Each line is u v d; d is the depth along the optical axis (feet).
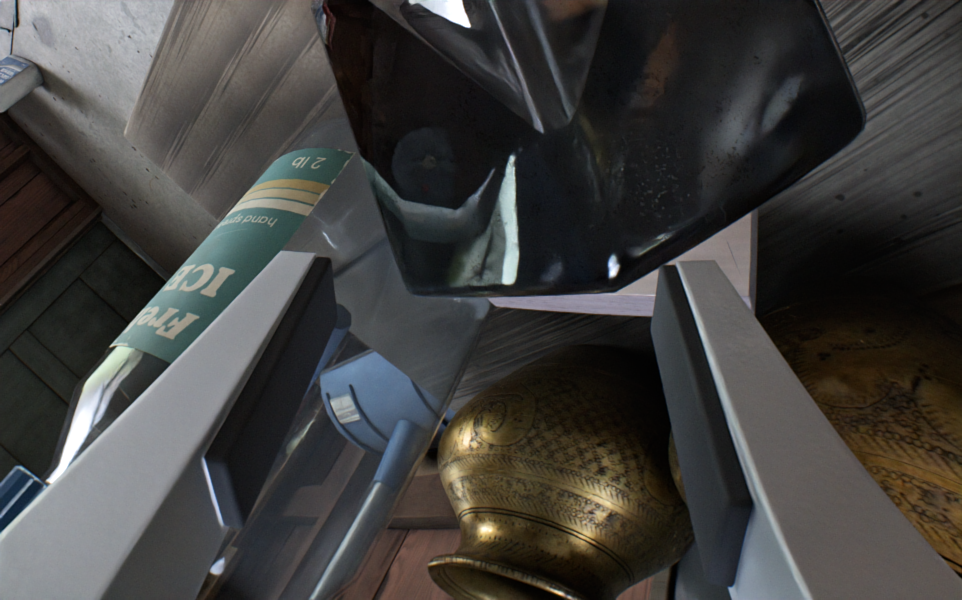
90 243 8.273
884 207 0.570
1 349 6.948
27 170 8.420
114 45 6.126
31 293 7.524
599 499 0.646
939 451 0.396
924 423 0.404
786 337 0.525
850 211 0.594
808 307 0.561
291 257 0.248
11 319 7.218
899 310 0.502
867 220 0.587
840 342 0.477
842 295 0.557
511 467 0.707
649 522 0.635
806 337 0.507
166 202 7.265
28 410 6.709
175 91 1.093
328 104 0.917
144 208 7.658
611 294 0.491
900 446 0.406
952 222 0.536
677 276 0.206
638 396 0.752
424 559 2.951
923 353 0.438
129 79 6.298
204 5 0.941
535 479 0.684
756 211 0.495
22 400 6.746
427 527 3.147
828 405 0.445
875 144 0.547
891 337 0.460
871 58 0.514
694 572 0.904
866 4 0.495
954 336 0.461
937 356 0.433
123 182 7.582
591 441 0.677
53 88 7.285
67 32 6.470
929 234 0.555
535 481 0.683
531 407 0.744
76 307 7.729
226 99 1.031
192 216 7.117
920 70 0.492
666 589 0.867
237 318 0.209
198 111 1.088
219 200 1.208
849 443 0.426
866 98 0.533
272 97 0.970
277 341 0.199
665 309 0.200
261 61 0.941
